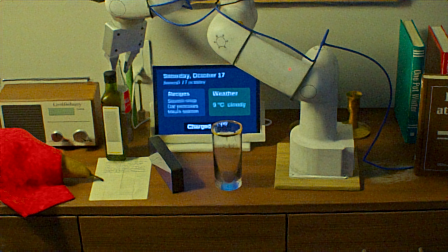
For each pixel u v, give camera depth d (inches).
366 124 81.24
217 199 70.92
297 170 73.21
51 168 72.04
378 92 84.33
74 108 76.88
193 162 76.35
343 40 81.72
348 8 80.14
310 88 65.57
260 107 77.67
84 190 72.62
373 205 70.06
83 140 77.53
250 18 68.31
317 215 70.59
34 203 70.66
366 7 80.05
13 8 80.56
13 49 82.63
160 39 81.96
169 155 72.88
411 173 73.54
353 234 71.49
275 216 70.69
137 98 85.04
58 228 71.66
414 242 71.86
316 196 70.89
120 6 68.88
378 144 78.28
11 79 78.88
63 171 72.71
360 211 70.63
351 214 70.51
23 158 72.43
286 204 70.11
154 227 71.41
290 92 66.22
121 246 72.43
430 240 71.75
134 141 80.02
